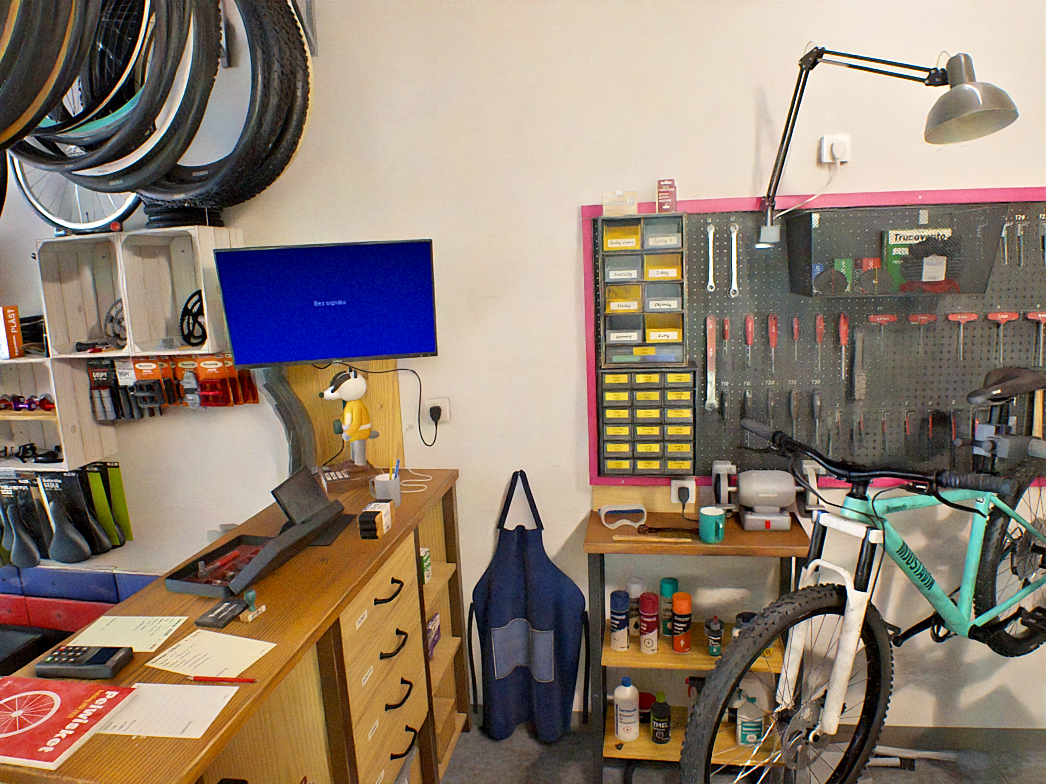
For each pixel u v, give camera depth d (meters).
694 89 2.235
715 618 2.304
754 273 2.288
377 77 2.404
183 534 2.894
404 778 2.202
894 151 2.164
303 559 1.833
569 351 2.466
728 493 2.368
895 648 2.458
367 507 2.004
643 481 2.469
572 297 2.429
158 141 1.664
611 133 2.306
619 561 2.578
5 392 2.912
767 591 2.501
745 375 2.354
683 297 2.217
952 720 2.469
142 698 1.225
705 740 1.407
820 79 2.163
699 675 2.607
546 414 2.523
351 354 2.413
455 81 2.361
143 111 1.543
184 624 1.498
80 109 2.622
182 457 2.824
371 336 2.398
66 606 3.043
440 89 2.375
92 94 2.046
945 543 2.359
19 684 1.246
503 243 2.436
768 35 2.166
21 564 2.744
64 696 1.208
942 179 2.154
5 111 1.234
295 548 1.698
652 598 2.329
